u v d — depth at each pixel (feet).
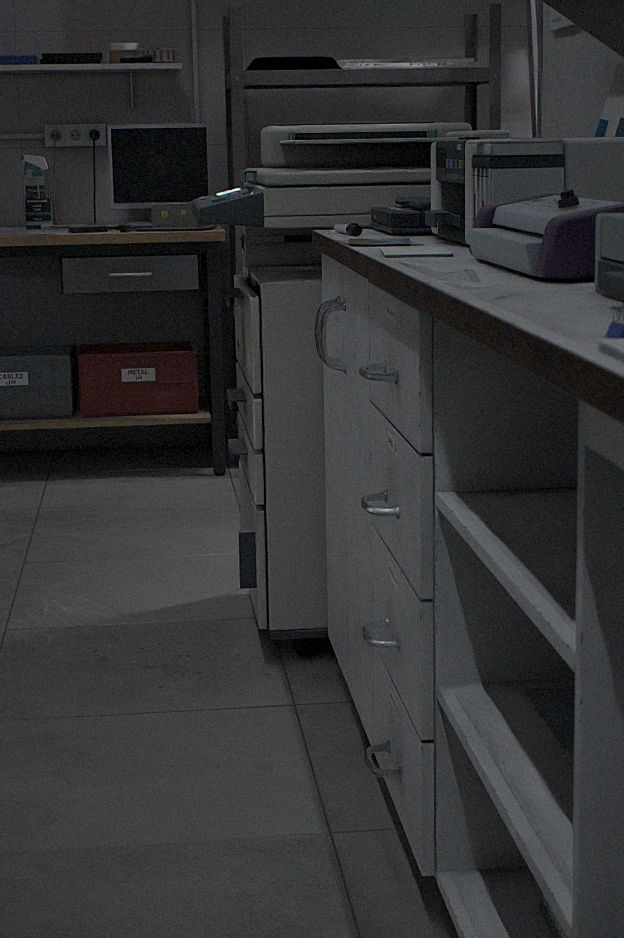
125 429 19.088
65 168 18.441
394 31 18.545
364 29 18.504
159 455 18.637
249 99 18.515
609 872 4.719
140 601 12.645
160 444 19.168
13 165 18.372
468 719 6.559
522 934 6.576
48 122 18.324
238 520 15.327
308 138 11.701
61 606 12.546
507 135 10.662
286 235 11.940
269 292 10.523
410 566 7.177
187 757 9.399
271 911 7.478
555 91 12.124
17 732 9.849
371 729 8.725
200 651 11.368
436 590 6.908
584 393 3.982
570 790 5.823
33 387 17.391
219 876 7.846
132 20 18.210
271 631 10.971
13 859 8.076
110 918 7.439
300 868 7.917
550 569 5.557
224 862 7.999
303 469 10.773
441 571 6.893
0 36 18.089
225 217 10.400
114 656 11.291
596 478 4.485
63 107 18.310
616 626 4.575
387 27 18.529
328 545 10.524
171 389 17.576
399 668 7.623
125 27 18.217
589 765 4.647
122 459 18.436
